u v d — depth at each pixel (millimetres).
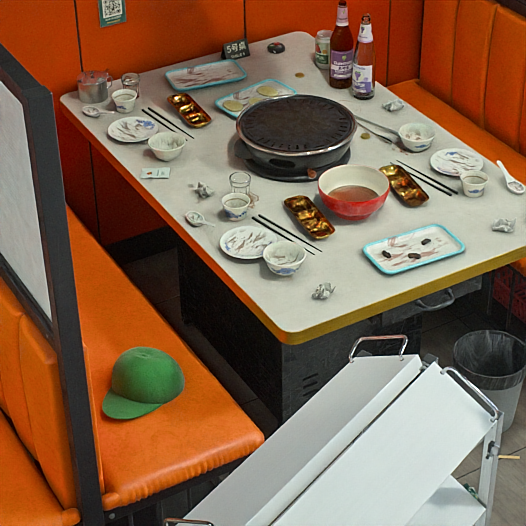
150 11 4179
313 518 2532
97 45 4142
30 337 2903
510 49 4264
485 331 3916
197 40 4329
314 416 2821
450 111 4613
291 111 3795
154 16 4196
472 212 3541
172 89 4145
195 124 3916
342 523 2550
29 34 3999
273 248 3343
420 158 3777
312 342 3757
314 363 3808
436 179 3681
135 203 4541
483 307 4215
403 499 2637
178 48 4306
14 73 2516
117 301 3718
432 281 3289
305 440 2728
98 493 3061
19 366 3057
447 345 4254
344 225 3498
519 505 3669
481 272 3371
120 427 3281
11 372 3105
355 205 3437
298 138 3668
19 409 3166
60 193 2574
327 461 2666
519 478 3755
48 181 2545
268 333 3757
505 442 3878
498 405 3817
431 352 4226
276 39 4430
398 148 3825
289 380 3783
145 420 3300
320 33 4209
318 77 4198
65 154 4288
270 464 2691
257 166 3718
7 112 2667
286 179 3669
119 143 3872
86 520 3087
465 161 3747
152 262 4660
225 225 3506
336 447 2688
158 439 3245
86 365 2895
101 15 4088
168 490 3204
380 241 3403
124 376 3317
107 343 3556
